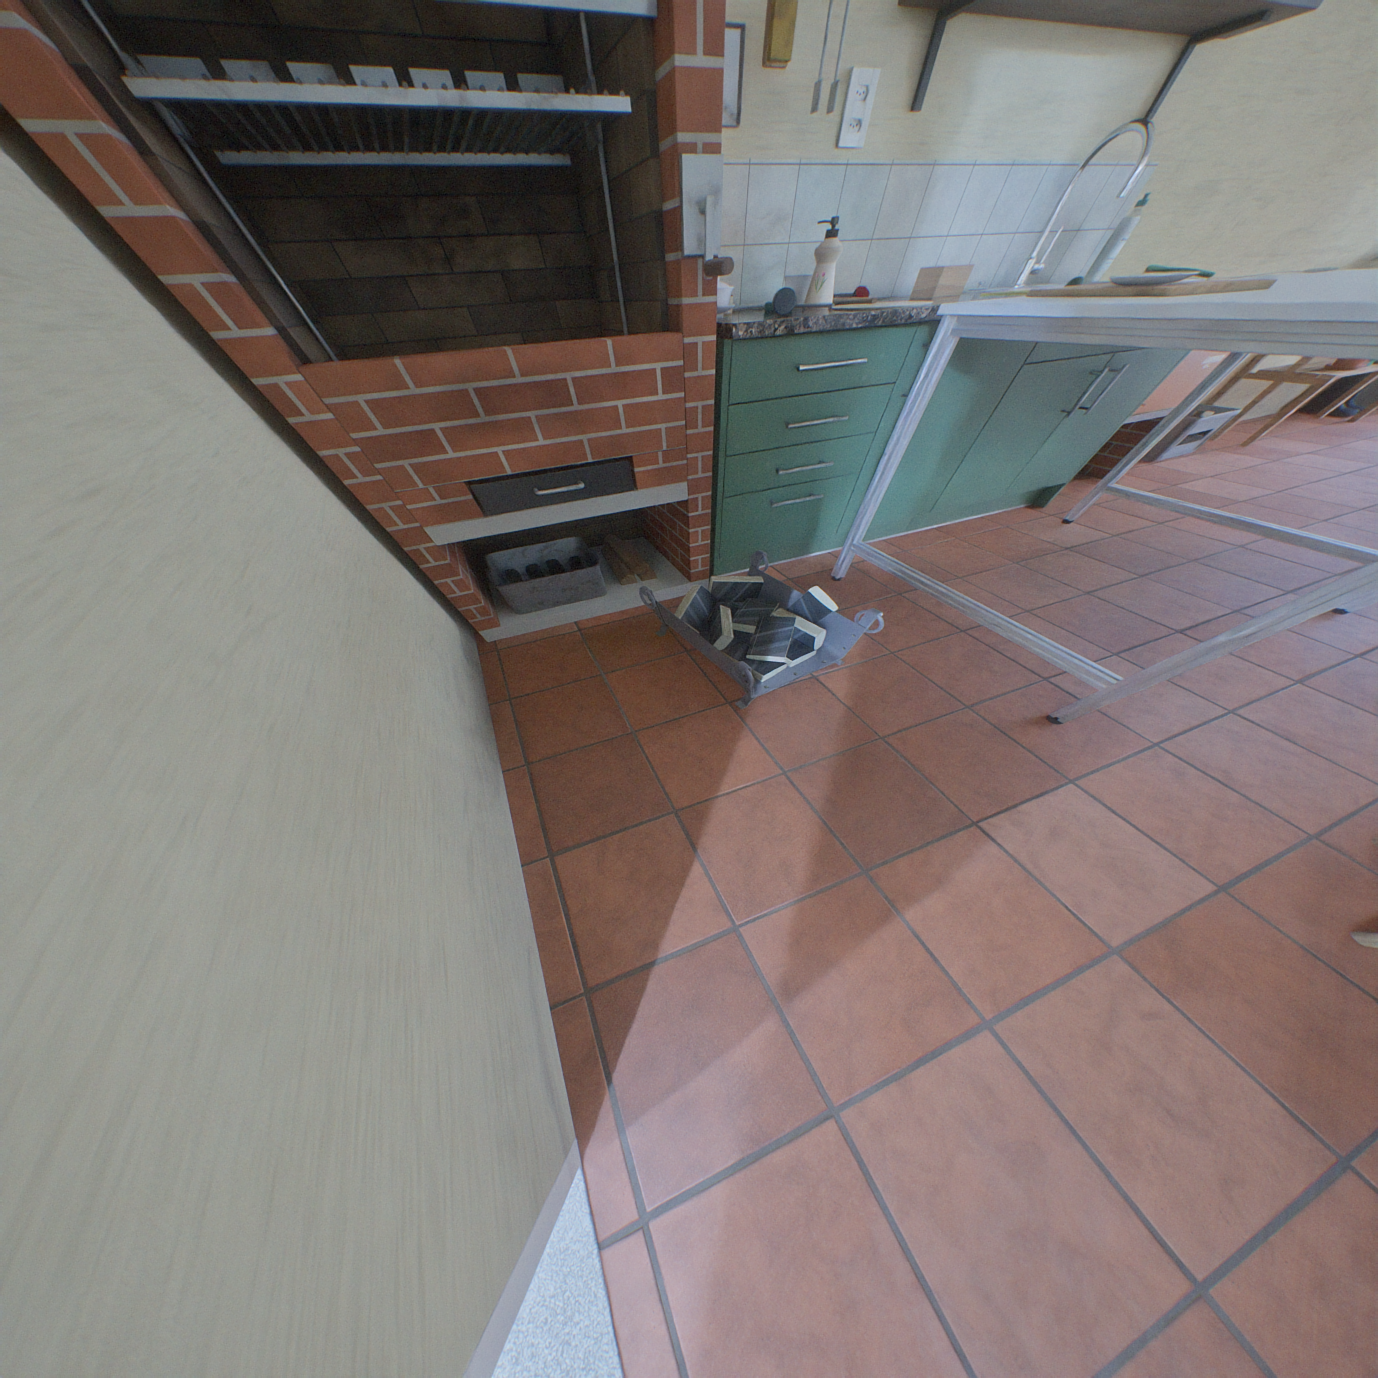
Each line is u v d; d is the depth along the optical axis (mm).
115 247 543
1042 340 713
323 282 858
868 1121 554
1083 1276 461
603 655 1293
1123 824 827
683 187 622
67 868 227
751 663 1094
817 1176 521
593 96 570
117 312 486
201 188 591
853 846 821
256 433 659
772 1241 488
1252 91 1176
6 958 194
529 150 761
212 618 402
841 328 873
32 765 234
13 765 227
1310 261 1786
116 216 490
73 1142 187
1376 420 2621
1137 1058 585
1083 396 1314
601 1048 621
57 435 343
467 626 1368
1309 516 1733
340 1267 256
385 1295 270
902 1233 488
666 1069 600
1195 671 1121
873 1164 527
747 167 956
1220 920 700
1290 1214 485
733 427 1020
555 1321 455
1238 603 1329
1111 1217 488
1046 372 1214
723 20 516
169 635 351
